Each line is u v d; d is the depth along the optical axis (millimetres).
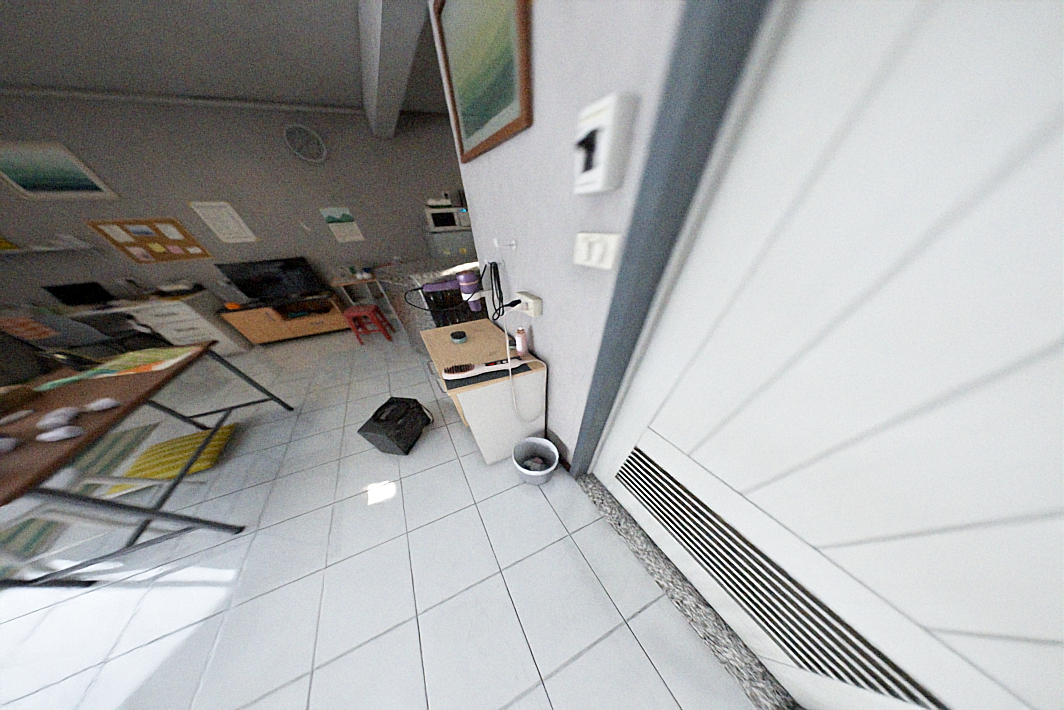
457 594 842
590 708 635
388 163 2406
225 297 2604
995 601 282
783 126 272
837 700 515
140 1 1036
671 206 346
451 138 2463
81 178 1818
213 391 2003
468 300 1047
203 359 2488
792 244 306
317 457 1373
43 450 689
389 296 1954
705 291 412
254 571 930
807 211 285
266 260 2413
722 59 250
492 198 752
